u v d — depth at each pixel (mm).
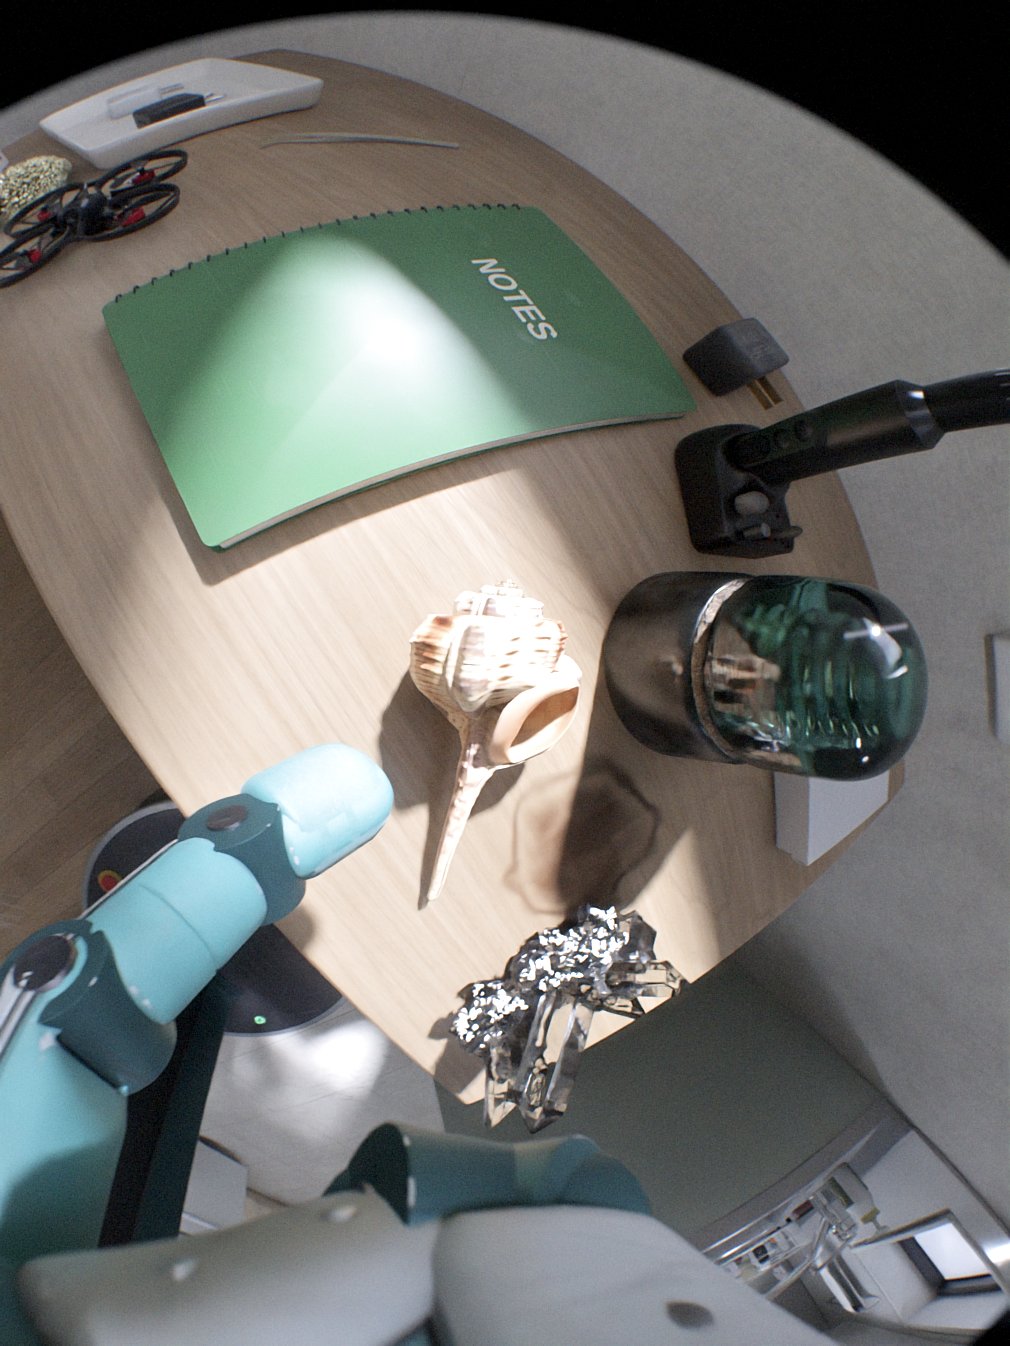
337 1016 1105
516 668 114
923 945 225
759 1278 815
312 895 179
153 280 83
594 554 152
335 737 162
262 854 65
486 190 81
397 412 120
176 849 61
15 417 103
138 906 51
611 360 116
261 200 75
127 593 138
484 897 188
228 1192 1103
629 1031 692
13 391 97
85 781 861
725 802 191
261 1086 1171
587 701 168
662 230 88
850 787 170
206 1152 1182
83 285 81
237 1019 781
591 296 104
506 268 98
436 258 95
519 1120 641
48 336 90
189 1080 516
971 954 164
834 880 346
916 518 115
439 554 147
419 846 178
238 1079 1154
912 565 136
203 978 54
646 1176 433
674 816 188
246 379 109
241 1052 1118
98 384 107
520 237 90
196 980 52
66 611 136
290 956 747
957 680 139
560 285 102
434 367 115
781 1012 530
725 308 110
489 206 80
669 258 98
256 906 62
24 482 115
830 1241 415
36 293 75
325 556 143
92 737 837
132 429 117
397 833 175
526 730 151
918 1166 183
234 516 125
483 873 184
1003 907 129
